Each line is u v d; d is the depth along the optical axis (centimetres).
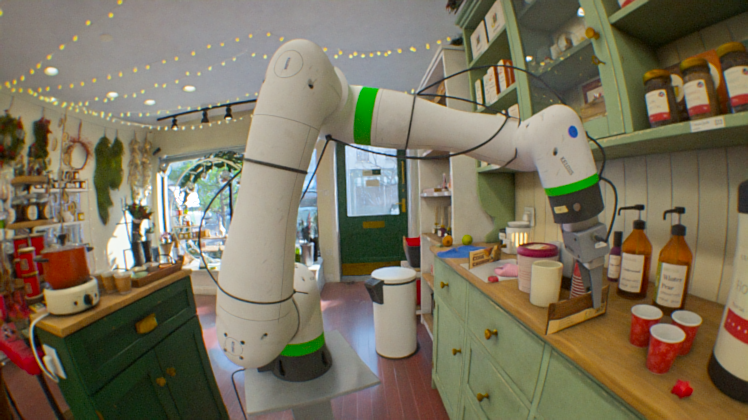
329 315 255.3
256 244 34.1
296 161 35.2
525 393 50.1
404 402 131.2
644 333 28.6
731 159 26.7
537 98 86.0
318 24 169.0
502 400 61.6
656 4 26.2
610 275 60.2
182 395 71.4
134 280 64.3
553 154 37.8
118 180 243.2
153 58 153.7
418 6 153.0
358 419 118.1
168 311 76.4
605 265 73.3
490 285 70.7
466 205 140.4
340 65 242.7
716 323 24.7
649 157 53.0
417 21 172.1
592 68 63.0
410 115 48.8
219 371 148.4
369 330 223.2
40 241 60.5
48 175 119.7
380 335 179.9
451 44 140.6
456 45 138.9
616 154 58.9
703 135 26.2
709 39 23.3
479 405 75.2
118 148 240.6
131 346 53.4
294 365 53.3
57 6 44.8
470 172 139.2
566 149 36.2
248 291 33.9
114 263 241.4
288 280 38.3
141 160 297.8
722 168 29.7
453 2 114.3
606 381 26.4
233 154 326.1
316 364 55.6
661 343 21.9
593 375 29.3
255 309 34.5
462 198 139.9
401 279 172.6
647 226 55.7
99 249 216.0
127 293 58.4
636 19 33.8
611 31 39.6
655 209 52.5
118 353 47.7
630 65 40.7
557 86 82.3
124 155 251.6
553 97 86.6
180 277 86.0
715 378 14.0
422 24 176.0
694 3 19.1
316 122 36.1
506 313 62.7
